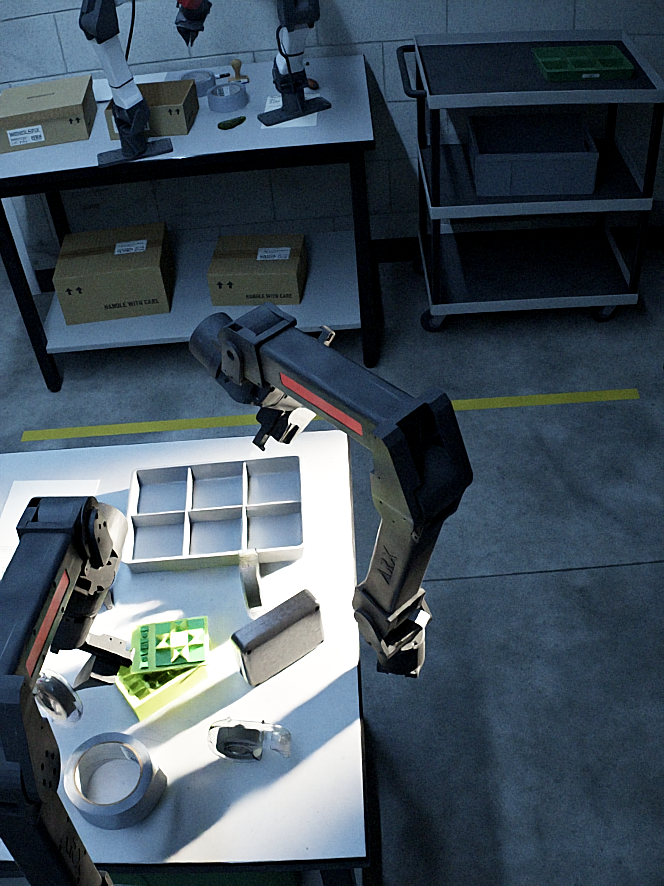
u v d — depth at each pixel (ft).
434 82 8.169
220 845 3.345
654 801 6.123
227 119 8.057
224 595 4.180
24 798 2.254
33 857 2.482
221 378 3.492
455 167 9.260
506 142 9.291
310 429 8.965
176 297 9.632
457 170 9.214
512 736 6.585
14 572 2.597
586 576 7.548
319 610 3.786
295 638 3.790
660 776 6.253
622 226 10.586
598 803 6.156
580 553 7.719
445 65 8.444
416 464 2.920
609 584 7.474
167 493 4.624
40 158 7.831
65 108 7.755
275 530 4.416
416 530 2.987
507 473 8.411
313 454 4.773
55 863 2.494
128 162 7.621
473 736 6.609
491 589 7.526
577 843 5.962
